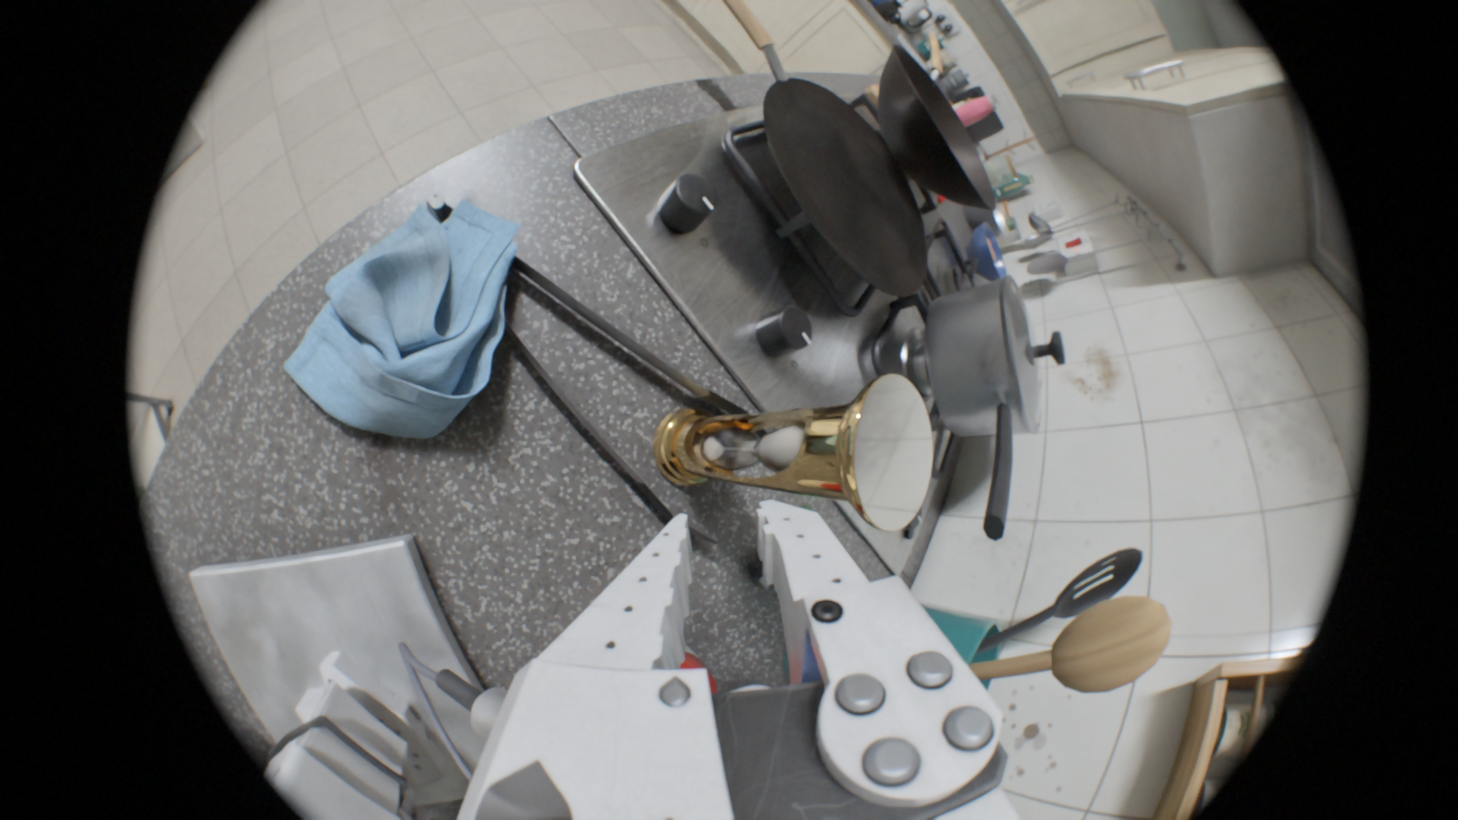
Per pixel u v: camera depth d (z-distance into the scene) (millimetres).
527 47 913
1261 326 143
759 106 314
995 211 768
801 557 74
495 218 153
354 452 108
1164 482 212
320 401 92
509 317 171
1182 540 158
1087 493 291
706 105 277
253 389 66
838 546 77
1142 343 339
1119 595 185
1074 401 391
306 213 453
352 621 78
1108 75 616
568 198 196
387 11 439
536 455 172
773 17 1166
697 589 217
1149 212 465
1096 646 83
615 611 57
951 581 346
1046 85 1000
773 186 304
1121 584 152
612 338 204
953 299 343
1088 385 387
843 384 322
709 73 1515
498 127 874
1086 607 165
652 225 225
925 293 470
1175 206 327
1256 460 111
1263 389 125
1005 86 1166
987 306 296
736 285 262
